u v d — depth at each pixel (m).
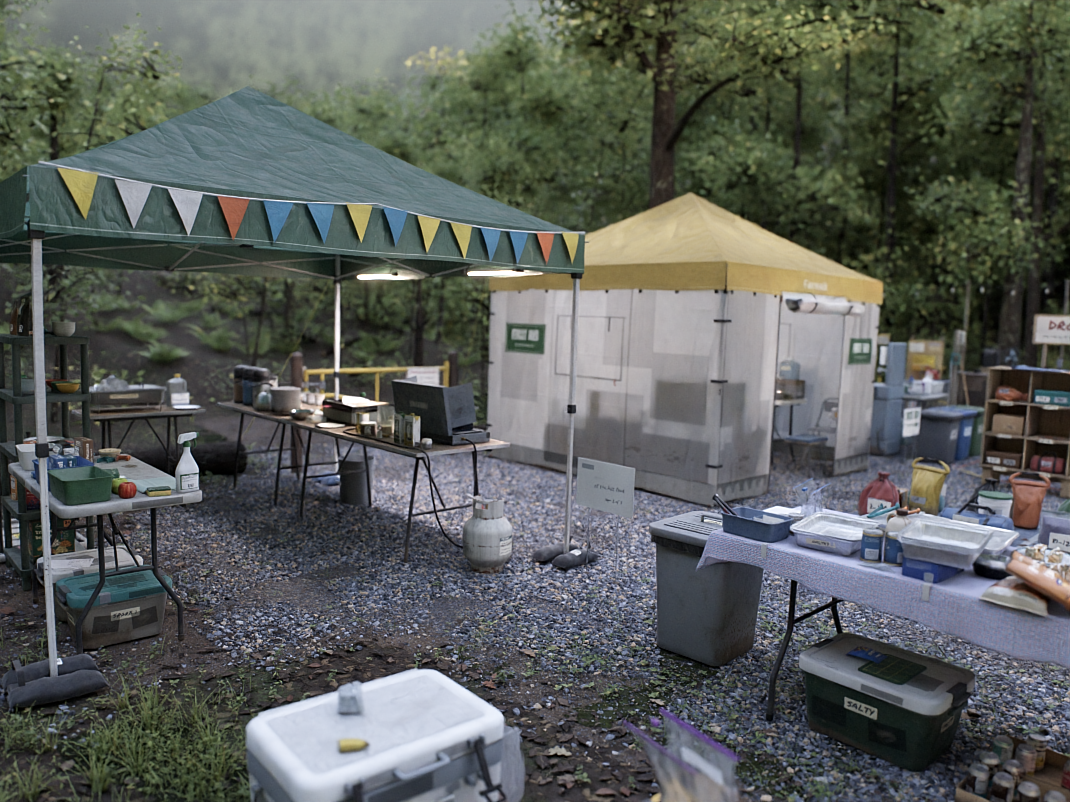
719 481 6.880
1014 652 2.416
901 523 2.927
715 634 3.656
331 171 4.425
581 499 5.011
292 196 3.696
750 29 11.220
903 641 4.026
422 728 2.239
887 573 2.738
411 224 4.131
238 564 4.925
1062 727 3.145
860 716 2.929
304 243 3.735
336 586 4.621
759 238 8.371
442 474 7.979
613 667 3.628
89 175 3.059
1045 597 2.389
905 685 2.863
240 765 2.730
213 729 2.875
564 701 3.303
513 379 8.634
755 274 6.932
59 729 2.814
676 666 3.686
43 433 3.080
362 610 4.275
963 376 10.632
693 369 6.928
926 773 2.804
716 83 13.352
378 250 4.012
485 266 5.762
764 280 7.041
